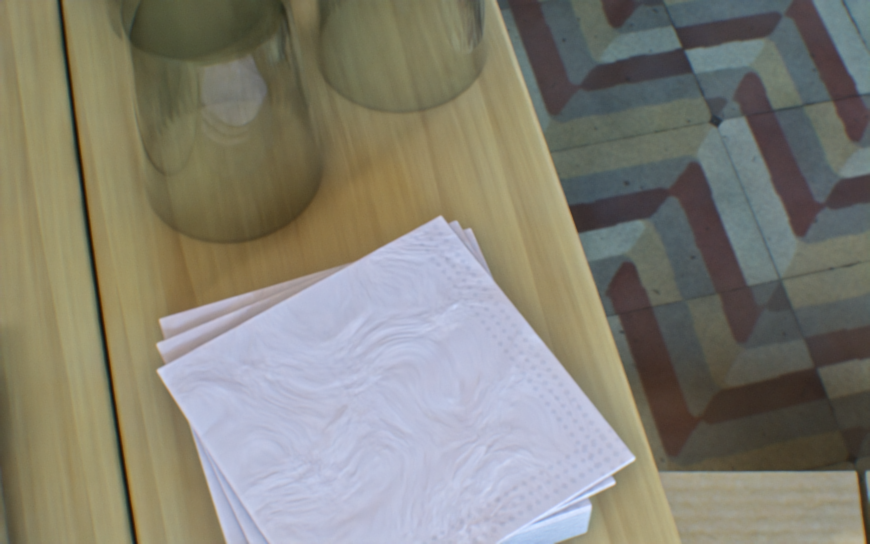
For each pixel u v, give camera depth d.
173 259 0.661
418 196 0.677
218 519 0.598
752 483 1.313
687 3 1.738
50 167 0.688
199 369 0.600
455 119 0.699
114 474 0.609
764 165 1.617
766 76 1.681
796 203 1.591
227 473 0.576
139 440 0.616
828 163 1.618
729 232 1.573
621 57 1.695
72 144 0.695
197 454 0.613
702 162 1.619
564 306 0.647
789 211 1.586
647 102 1.662
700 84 1.675
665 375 1.487
